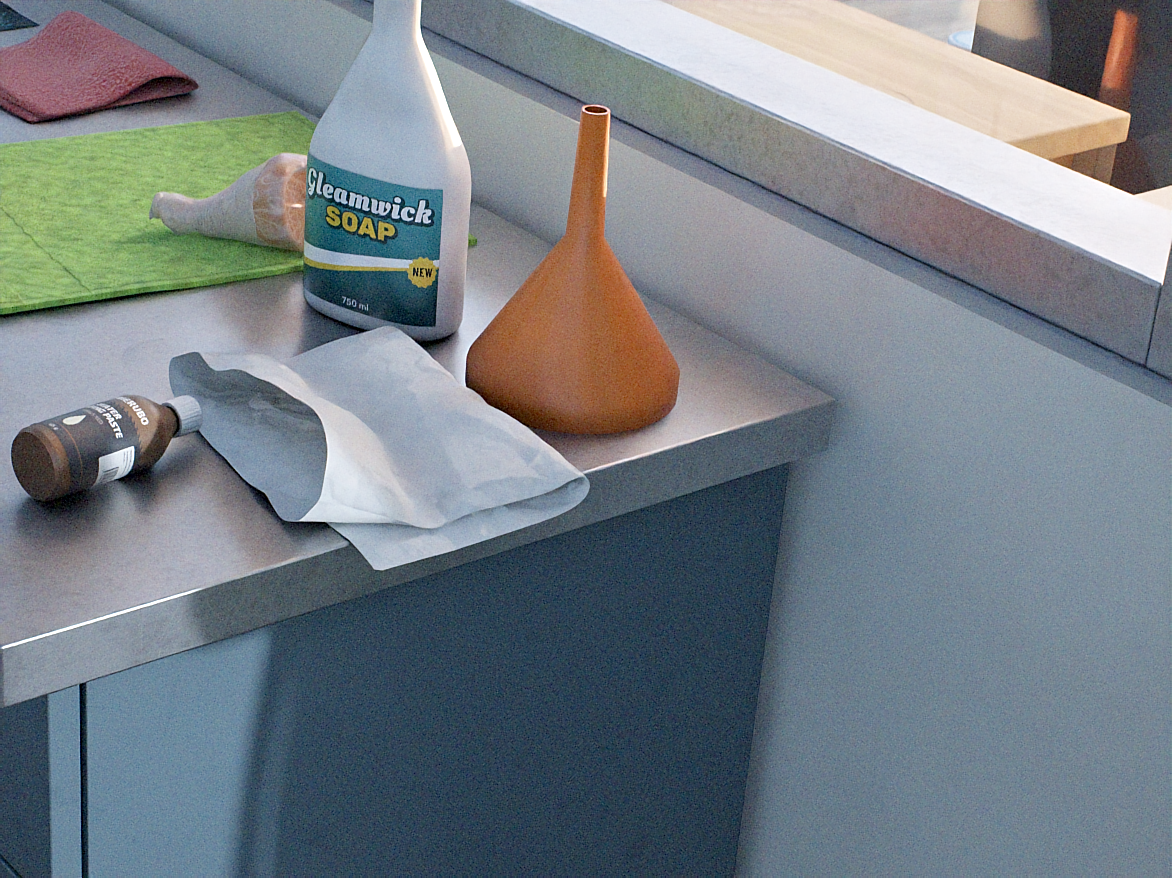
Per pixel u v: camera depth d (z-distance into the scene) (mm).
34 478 1223
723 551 1462
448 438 1288
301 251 1535
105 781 1217
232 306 1471
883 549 1466
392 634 1307
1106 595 1334
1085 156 2000
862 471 1465
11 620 1124
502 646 1368
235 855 1297
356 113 1406
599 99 1622
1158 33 3613
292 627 1258
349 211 1423
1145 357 1308
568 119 1612
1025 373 1344
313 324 1457
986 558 1400
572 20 1638
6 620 1124
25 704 1197
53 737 1186
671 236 1556
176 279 1489
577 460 1322
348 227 1428
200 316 1453
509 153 1672
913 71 2045
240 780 1277
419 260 1417
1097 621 1343
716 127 1536
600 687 1438
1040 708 1393
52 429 1216
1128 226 1364
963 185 1403
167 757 1238
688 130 1558
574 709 1431
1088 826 1384
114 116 1761
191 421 1284
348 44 1798
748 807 1627
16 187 1607
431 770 1371
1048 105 1991
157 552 1193
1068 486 1338
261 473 1270
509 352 1361
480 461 1270
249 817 1293
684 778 1528
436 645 1333
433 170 1396
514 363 1357
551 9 1657
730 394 1416
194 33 1970
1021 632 1391
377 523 1234
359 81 1399
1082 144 1963
